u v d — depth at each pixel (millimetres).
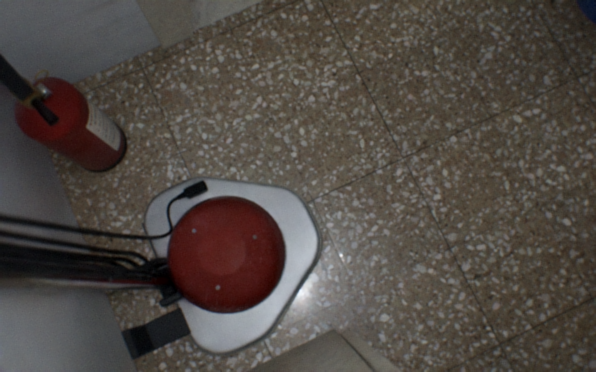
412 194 1148
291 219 1082
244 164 1161
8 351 681
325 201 1146
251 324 1048
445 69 1195
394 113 1178
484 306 1108
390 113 1178
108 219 1142
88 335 939
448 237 1132
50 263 417
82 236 1136
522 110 1178
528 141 1166
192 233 984
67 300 920
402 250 1128
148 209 1088
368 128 1173
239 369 1089
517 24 1212
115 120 1179
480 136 1168
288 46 1206
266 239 987
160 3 1041
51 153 1167
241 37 1210
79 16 991
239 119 1178
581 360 1089
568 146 1164
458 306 1108
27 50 1016
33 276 488
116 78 1195
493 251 1126
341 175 1156
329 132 1172
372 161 1160
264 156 1164
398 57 1200
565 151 1162
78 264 467
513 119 1174
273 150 1166
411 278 1118
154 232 1079
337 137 1170
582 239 1130
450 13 1217
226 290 968
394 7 1220
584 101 1180
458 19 1215
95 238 1136
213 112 1181
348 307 1109
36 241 442
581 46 1202
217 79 1194
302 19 1217
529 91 1185
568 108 1178
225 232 978
